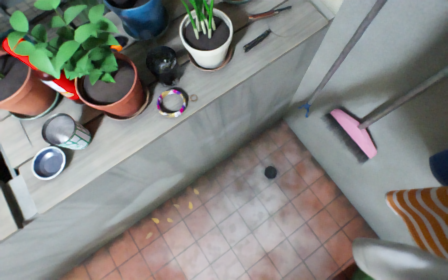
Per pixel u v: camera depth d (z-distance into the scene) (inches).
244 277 57.15
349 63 35.11
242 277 57.15
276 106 53.09
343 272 57.40
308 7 31.74
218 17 26.64
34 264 38.72
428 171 34.11
